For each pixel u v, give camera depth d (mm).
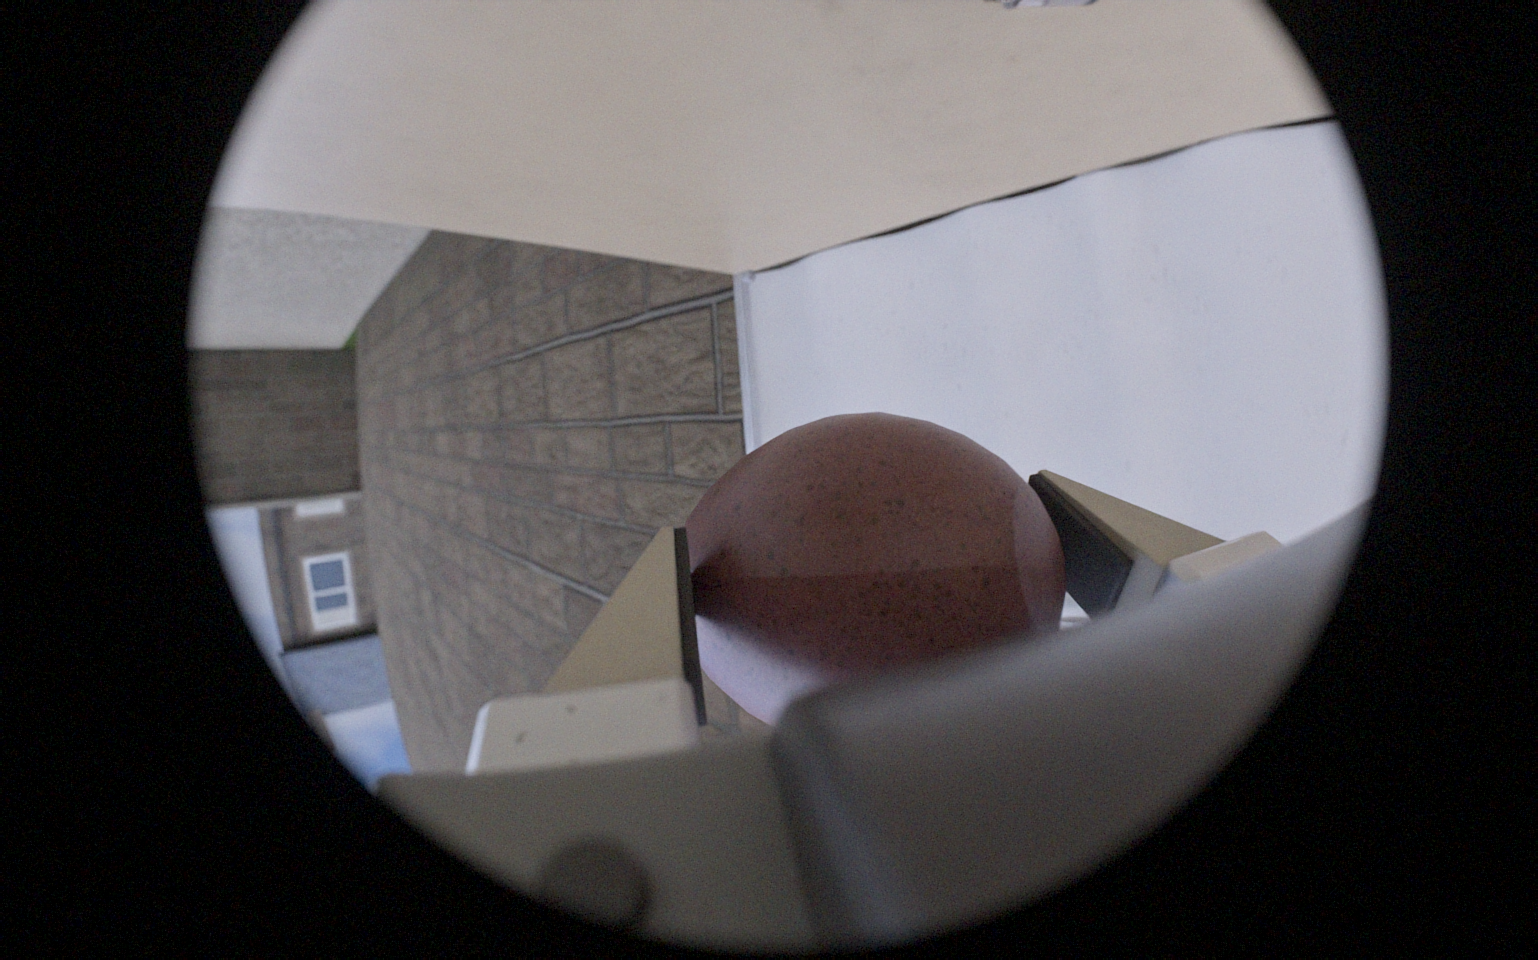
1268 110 436
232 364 5564
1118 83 404
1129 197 587
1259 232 488
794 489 77
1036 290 667
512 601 2056
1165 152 598
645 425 1358
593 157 479
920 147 516
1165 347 568
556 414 1715
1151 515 81
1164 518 80
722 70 366
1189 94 418
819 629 67
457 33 290
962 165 566
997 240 690
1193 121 470
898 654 64
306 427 6202
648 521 1354
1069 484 91
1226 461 518
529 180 510
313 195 463
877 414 92
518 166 477
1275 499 481
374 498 4561
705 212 650
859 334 834
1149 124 478
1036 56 368
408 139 399
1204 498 536
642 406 1367
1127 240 586
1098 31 336
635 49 332
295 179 424
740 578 75
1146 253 579
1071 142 518
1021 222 677
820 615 67
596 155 475
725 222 693
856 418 89
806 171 554
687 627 64
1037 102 436
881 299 818
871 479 74
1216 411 527
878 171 568
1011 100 432
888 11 315
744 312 967
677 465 1266
